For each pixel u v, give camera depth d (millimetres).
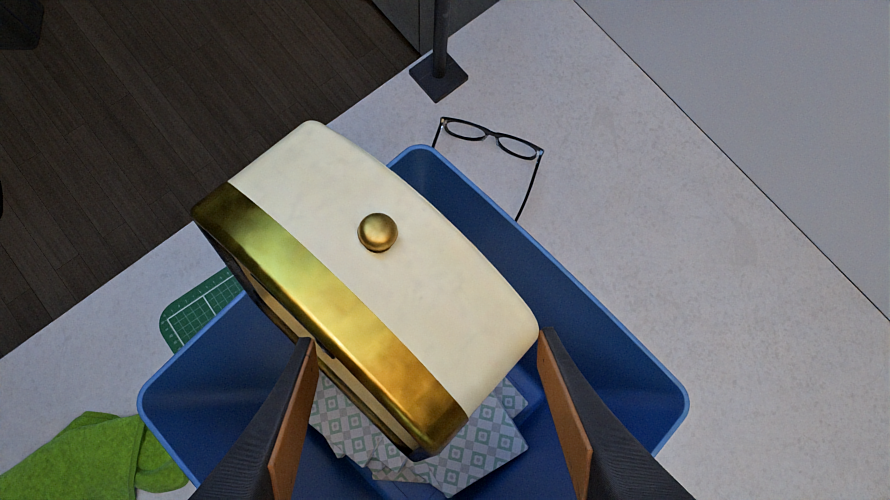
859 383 734
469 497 617
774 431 716
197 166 1702
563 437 147
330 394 626
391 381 149
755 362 735
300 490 467
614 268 758
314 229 159
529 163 789
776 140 713
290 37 1814
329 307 151
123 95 1747
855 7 534
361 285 154
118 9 1816
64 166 1687
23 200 1658
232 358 436
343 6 1848
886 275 710
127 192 1675
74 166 1688
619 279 755
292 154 175
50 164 1687
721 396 724
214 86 1765
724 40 679
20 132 1707
